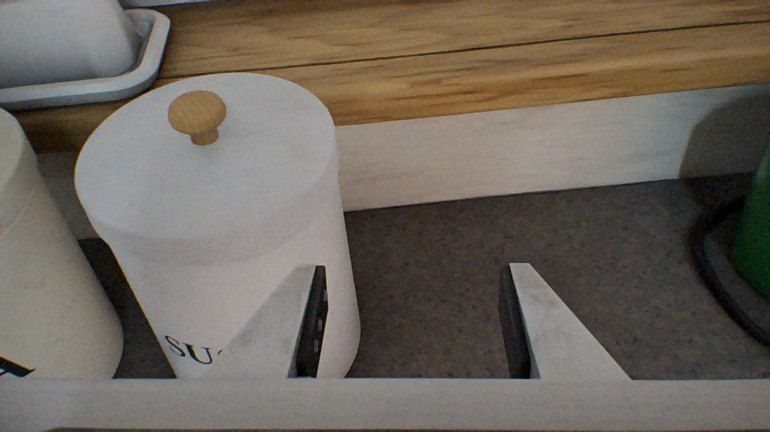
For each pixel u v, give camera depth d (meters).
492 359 0.378
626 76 0.376
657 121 0.439
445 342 0.387
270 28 0.418
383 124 0.422
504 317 0.152
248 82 0.324
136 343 0.400
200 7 0.441
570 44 0.385
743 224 0.395
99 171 0.284
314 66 0.386
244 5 0.440
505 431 0.064
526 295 0.145
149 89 0.378
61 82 0.362
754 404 0.086
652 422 0.084
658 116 0.436
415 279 0.421
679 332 0.383
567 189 0.474
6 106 0.362
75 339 0.347
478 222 0.452
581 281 0.413
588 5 0.414
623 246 0.430
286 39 0.408
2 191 0.284
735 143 0.457
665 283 0.408
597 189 0.468
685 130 0.446
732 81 0.384
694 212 0.447
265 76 0.329
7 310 0.305
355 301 0.371
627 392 0.089
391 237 0.447
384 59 0.387
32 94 0.359
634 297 0.402
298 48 0.400
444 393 0.089
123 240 0.266
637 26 0.394
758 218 0.376
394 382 0.091
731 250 0.414
